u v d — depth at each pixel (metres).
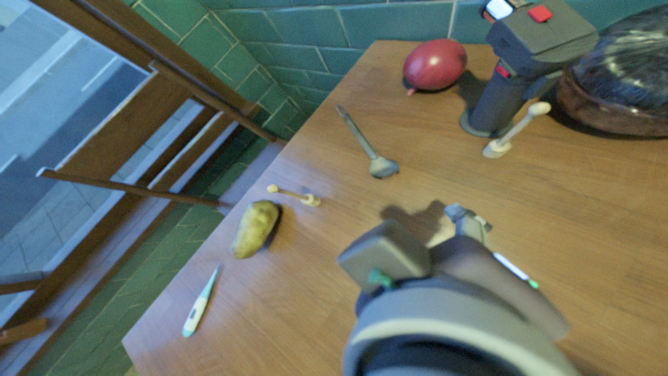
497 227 0.230
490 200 0.242
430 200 0.263
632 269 0.186
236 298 0.297
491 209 0.238
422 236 0.251
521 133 0.258
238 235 0.271
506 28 0.158
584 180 0.221
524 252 0.215
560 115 0.252
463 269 0.062
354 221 0.284
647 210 0.197
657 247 0.186
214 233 0.355
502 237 0.225
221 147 0.747
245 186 0.745
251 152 0.938
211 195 0.902
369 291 0.068
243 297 0.295
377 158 0.306
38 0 0.421
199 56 0.603
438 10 0.313
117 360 1.008
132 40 0.528
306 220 0.308
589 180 0.220
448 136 0.287
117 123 0.459
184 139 0.774
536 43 0.149
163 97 0.492
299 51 0.566
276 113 0.927
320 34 0.468
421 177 0.277
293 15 0.449
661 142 0.212
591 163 0.224
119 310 0.864
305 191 0.328
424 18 0.333
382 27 0.382
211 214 0.959
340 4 0.375
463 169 0.264
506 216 0.231
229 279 0.312
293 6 0.427
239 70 0.708
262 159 0.768
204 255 0.344
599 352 0.175
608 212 0.205
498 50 0.175
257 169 0.758
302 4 0.410
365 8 0.360
